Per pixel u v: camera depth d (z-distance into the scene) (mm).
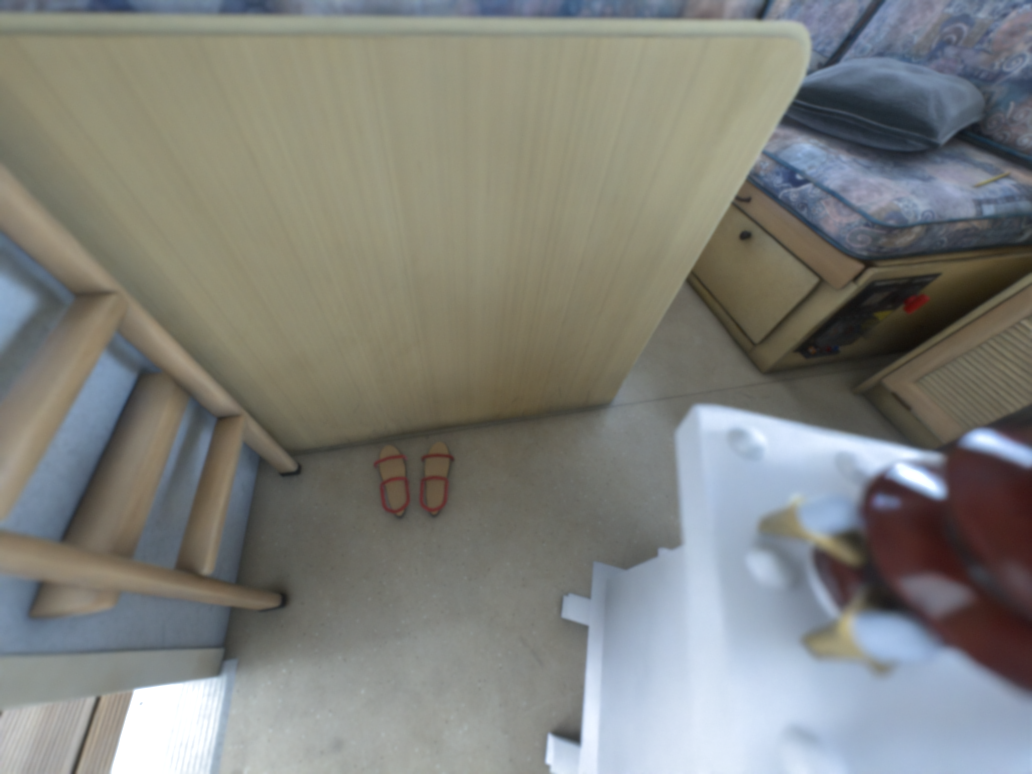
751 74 394
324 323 561
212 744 557
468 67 343
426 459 839
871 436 937
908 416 928
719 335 1141
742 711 199
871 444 306
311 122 354
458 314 600
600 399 941
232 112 337
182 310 495
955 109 779
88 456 440
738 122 433
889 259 788
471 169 418
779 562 236
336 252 469
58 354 333
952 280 844
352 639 645
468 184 431
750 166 490
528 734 579
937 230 732
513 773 553
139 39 289
